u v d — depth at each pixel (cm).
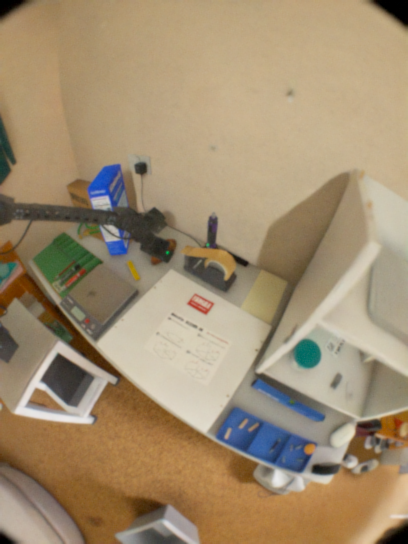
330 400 40.4
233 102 42.4
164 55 37.4
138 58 40.6
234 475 74.9
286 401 42.4
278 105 36.8
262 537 38.0
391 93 15.5
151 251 70.5
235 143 51.8
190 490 68.5
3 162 61.0
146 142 69.0
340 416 40.0
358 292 27.9
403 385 26.2
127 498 60.5
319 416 38.4
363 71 16.3
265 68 30.3
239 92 39.2
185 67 39.0
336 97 26.4
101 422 92.7
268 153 48.5
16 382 42.1
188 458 82.8
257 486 68.4
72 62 47.5
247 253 79.6
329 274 26.5
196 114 50.7
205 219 80.8
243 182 59.9
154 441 88.8
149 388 47.0
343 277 19.1
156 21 25.8
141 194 93.2
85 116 73.8
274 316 63.2
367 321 24.2
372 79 16.4
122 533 28.6
